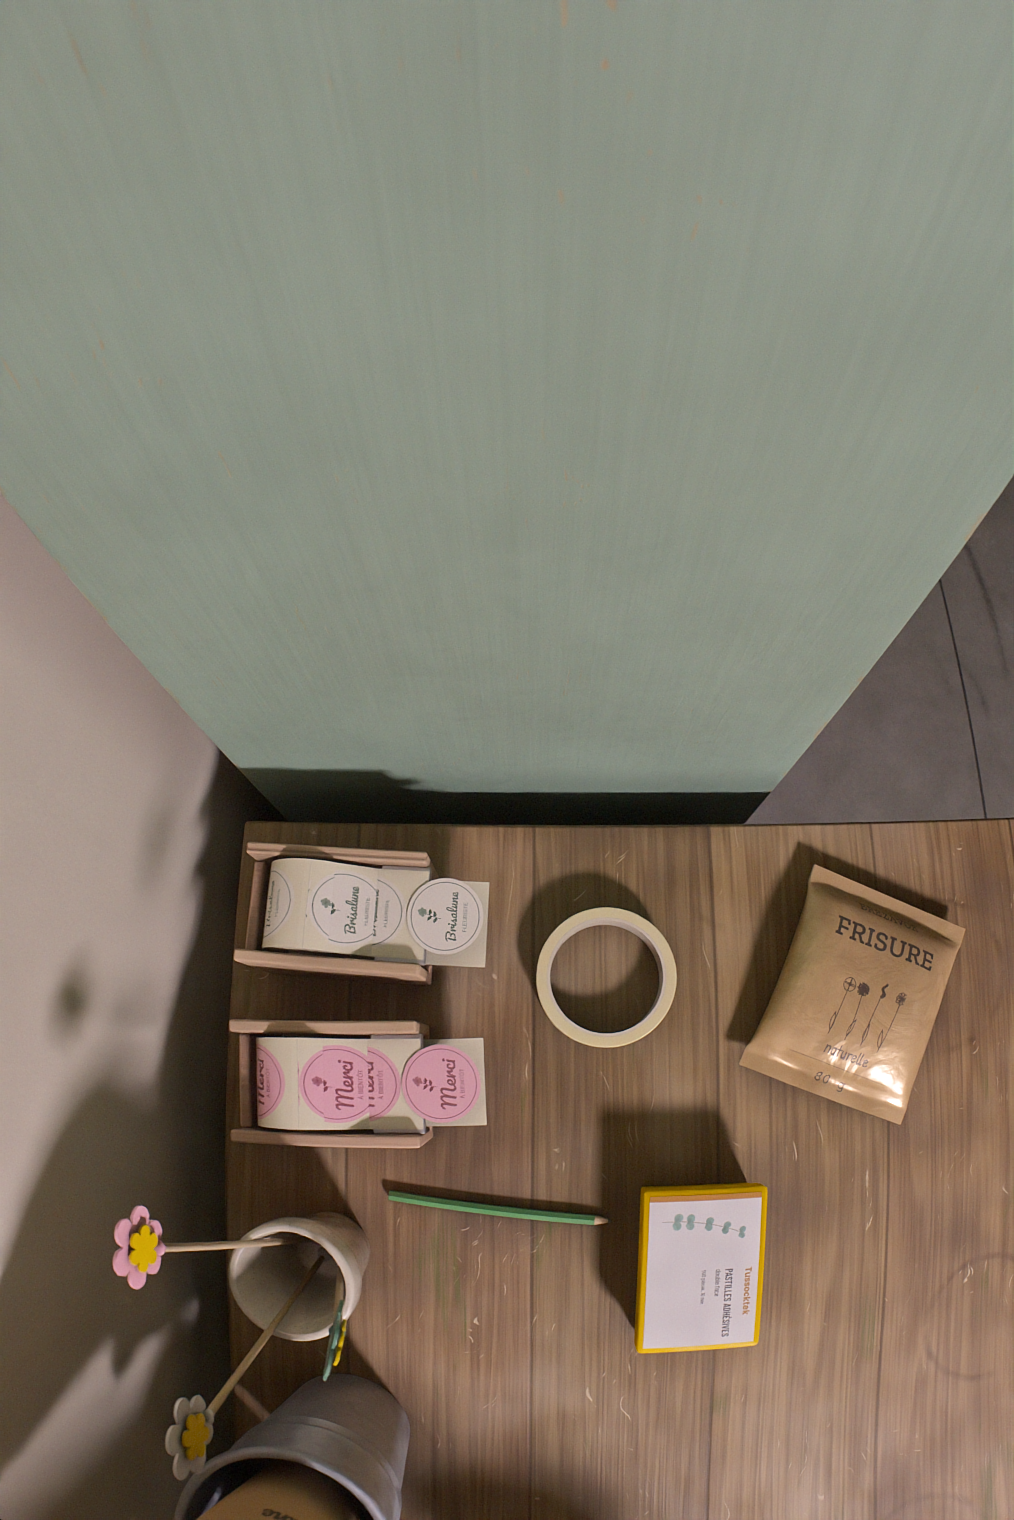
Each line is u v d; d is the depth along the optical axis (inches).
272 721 20.02
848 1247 19.25
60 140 5.97
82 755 17.18
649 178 6.98
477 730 20.49
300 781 24.29
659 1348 17.16
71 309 8.09
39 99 5.54
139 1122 18.64
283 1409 15.25
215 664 17.10
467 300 8.58
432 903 20.55
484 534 12.91
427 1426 17.56
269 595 14.55
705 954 22.39
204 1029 23.76
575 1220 19.63
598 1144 20.61
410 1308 18.94
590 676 17.63
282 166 6.72
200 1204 21.74
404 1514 16.45
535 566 13.76
